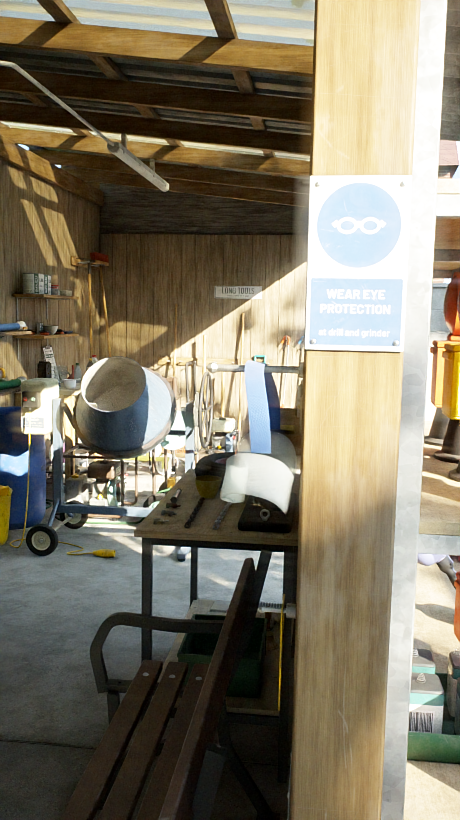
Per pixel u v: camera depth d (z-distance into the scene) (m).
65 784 2.426
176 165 6.399
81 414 4.658
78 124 4.869
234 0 2.891
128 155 4.855
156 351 8.171
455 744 1.194
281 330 7.975
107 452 4.675
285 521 2.398
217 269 7.975
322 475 0.787
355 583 0.798
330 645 0.810
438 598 1.907
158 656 3.339
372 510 0.786
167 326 8.122
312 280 0.759
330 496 0.789
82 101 4.797
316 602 0.806
